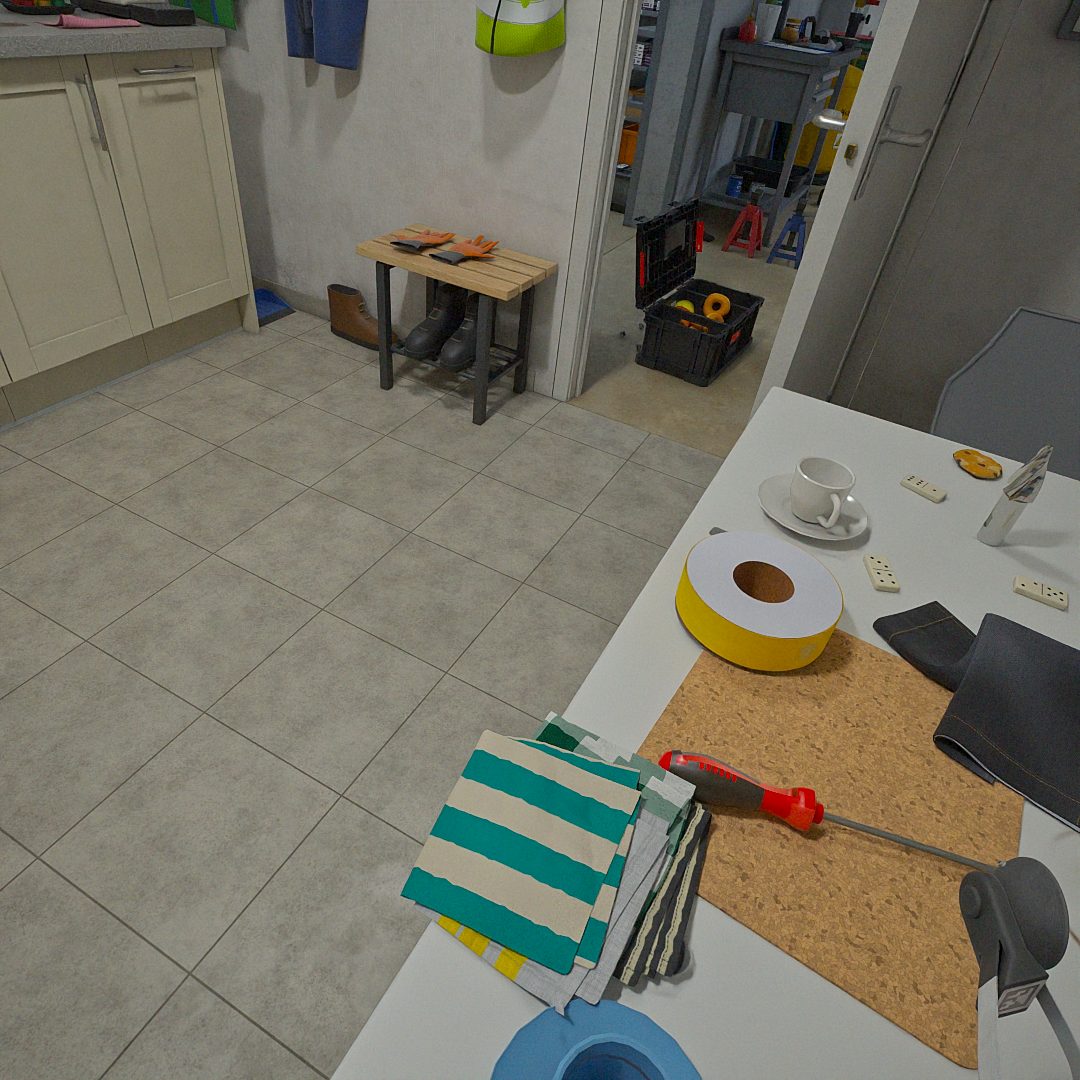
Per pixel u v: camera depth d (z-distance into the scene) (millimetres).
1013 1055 410
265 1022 1001
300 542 1768
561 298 2244
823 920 455
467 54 1986
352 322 2577
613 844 463
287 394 2300
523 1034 381
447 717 1419
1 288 1801
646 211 3992
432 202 2280
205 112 2106
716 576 630
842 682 611
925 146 1594
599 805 483
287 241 2649
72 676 1405
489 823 471
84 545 1685
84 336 2037
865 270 1594
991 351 1246
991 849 505
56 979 1016
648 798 492
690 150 3869
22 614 1510
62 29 1737
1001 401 1282
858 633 663
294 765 1306
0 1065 936
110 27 1837
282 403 2255
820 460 783
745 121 4616
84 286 1992
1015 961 257
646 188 3927
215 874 1147
